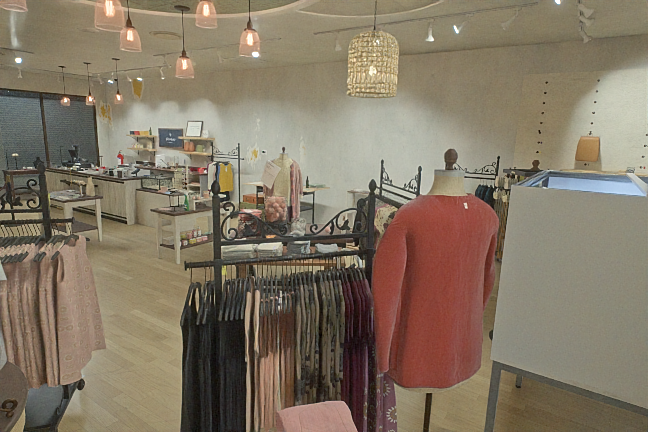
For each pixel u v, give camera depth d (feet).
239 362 5.554
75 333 7.944
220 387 5.518
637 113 16.367
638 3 12.634
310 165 26.152
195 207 19.334
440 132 21.168
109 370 10.112
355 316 6.020
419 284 4.161
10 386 5.706
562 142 17.965
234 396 5.649
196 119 31.589
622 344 5.147
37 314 7.537
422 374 4.270
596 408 9.238
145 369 10.202
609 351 5.240
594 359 5.351
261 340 5.725
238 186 28.626
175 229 17.964
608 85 16.752
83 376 9.379
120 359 10.611
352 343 6.235
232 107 29.240
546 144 18.322
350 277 6.408
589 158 17.044
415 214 4.026
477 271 4.276
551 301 5.541
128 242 21.669
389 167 23.083
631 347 5.098
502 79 19.162
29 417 7.825
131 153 37.246
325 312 5.669
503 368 6.101
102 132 38.373
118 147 38.298
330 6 12.382
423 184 22.110
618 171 17.000
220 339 5.468
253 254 12.929
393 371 4.461
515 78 18.851
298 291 5.896
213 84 29.966
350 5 12.229
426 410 4.836
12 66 29.639
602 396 5.408
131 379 9.775
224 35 18.456
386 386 6.560
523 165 18.977
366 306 5.915
